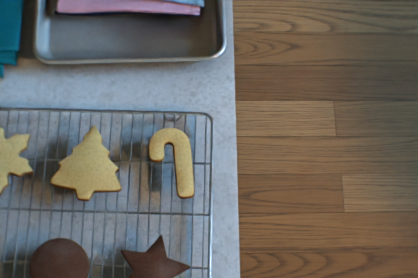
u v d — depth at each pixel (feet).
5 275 3.742
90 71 4.111
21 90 4.069
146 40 4.173
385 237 6.488
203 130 4.011
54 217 3.844
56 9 4.188
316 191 6.613
